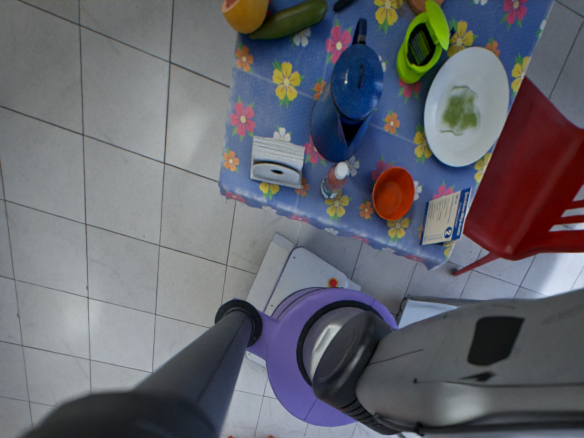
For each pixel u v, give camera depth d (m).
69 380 1.654
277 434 1.940
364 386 0.343
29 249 1.380
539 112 1.010
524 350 0.184
